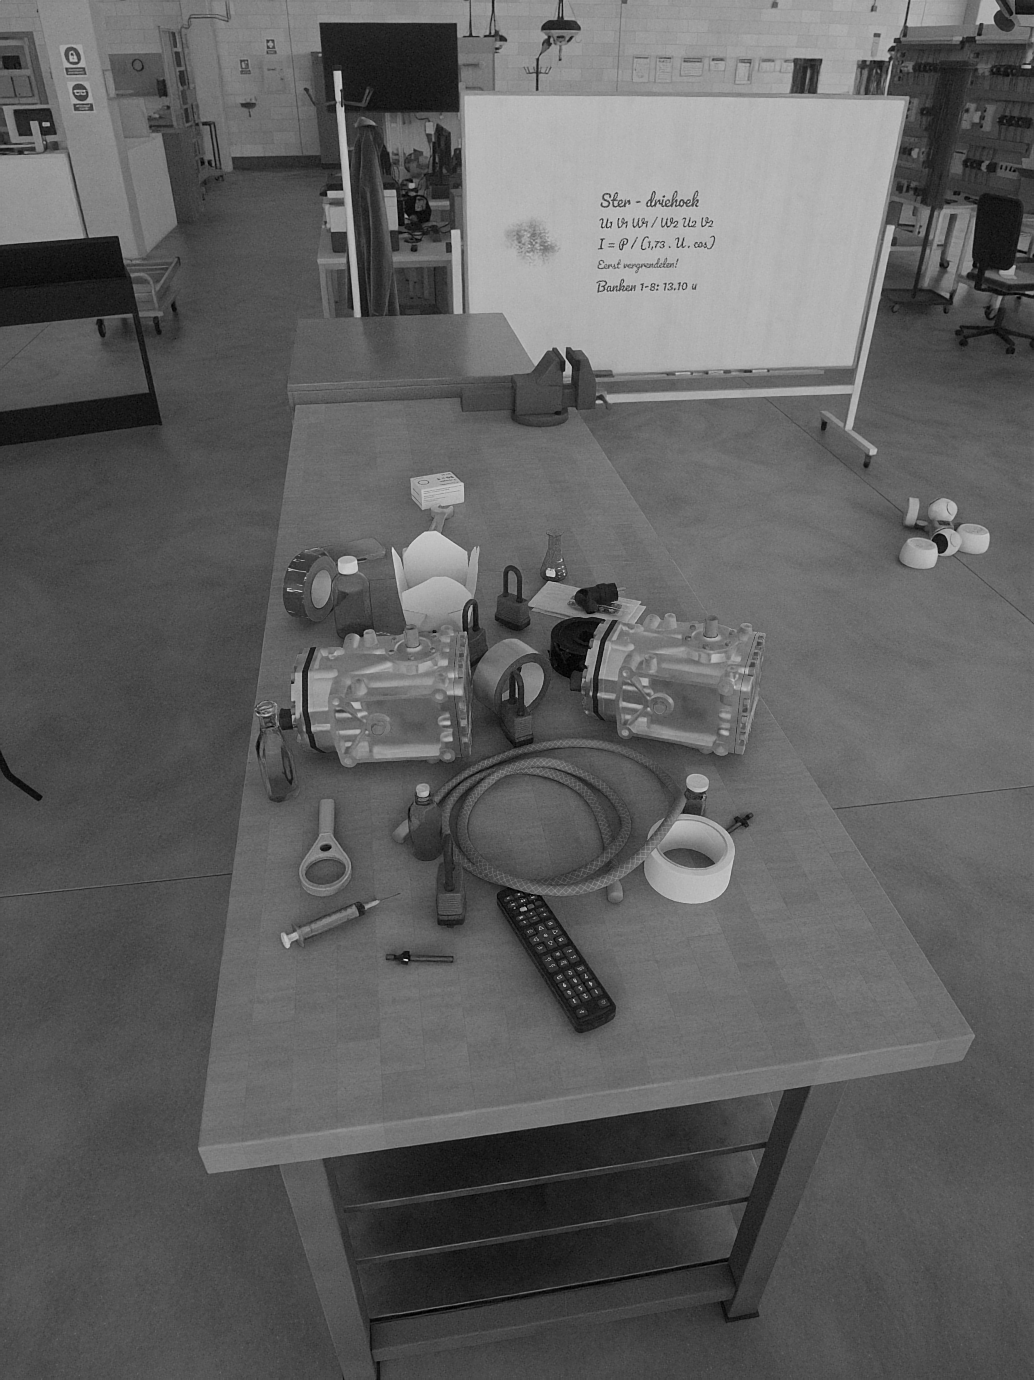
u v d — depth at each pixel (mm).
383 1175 1234
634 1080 856
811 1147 1200
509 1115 842
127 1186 1691
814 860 1092
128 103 9877
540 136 3837
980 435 5102
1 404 5456
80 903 2259
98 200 8822
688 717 1219
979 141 8036
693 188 4046
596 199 4012
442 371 2565
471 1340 1411
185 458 4721
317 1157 833
